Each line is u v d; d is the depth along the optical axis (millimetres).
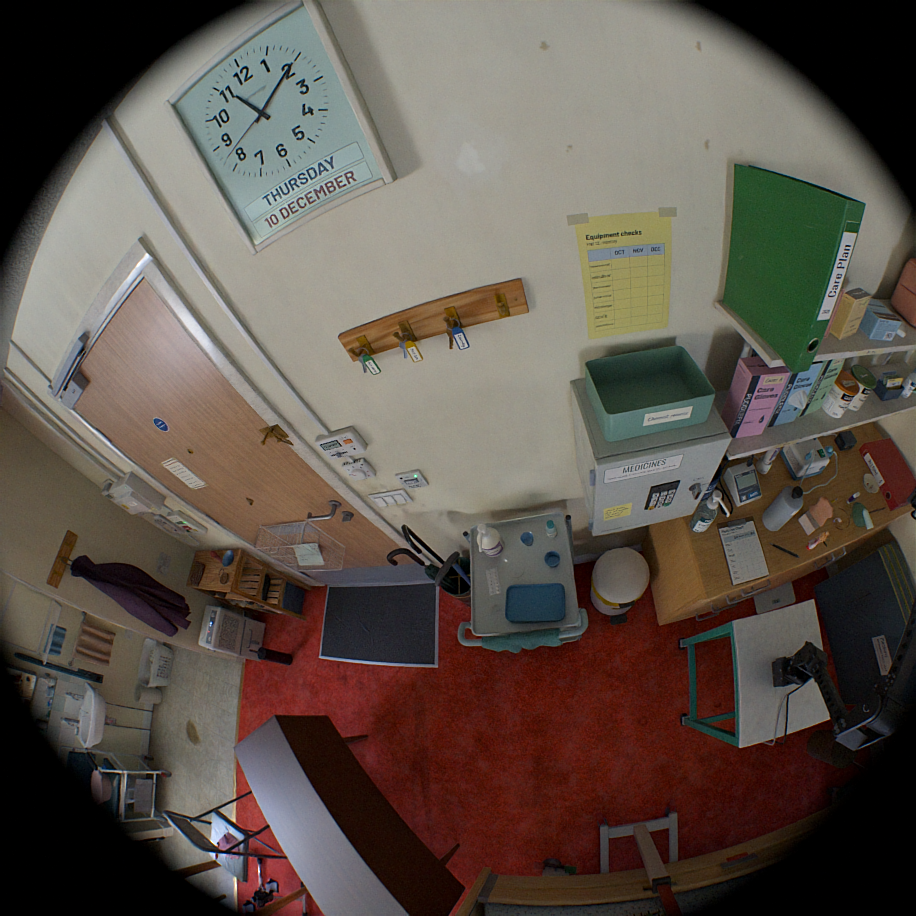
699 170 350
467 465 1050
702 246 473
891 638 531
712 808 732
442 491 1169
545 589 1063
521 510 1294
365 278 560
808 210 220
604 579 1346
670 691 1223
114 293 427
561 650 1551
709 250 476
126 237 351
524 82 277
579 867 743
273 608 1788
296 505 1250
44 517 777
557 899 460
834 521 708
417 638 1799
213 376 704
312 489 1151
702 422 598
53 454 873
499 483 1136
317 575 2023
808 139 218
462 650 1696
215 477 1084
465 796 1150
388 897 486
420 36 211
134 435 853
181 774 1294
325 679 1747
